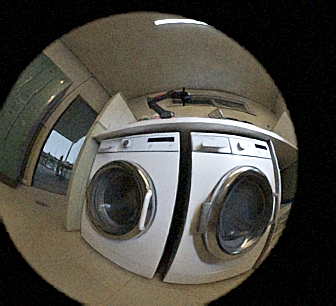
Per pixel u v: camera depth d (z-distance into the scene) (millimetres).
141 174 381
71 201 499
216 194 246
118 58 912
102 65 1034
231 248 118
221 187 242
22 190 307
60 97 792
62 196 1129
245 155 249
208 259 154
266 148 165
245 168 206
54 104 768
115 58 901
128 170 413
